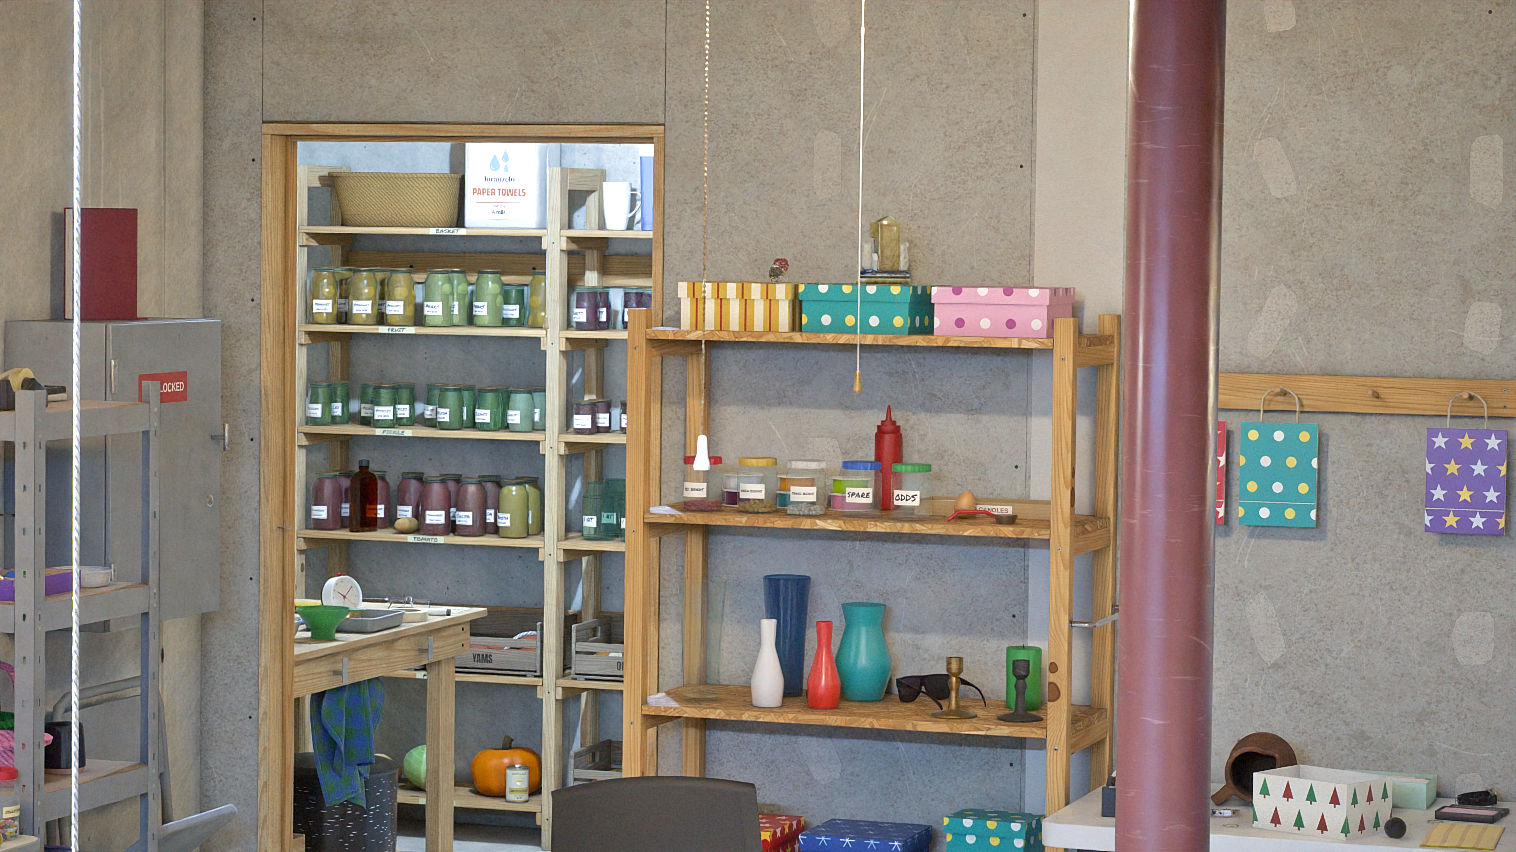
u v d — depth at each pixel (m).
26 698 6.594
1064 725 7.062
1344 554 7.257
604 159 11.047
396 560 11.332
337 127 7.916
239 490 8.038
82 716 7.425
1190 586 2.728
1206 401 2.727
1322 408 7.236
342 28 7.905
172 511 7.456
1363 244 7.216
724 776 7.702
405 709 11.346
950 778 7.542
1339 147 7.222
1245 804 7.083
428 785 9.236
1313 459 7.207
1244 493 7.254
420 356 11.273
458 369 11.234
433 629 9.066
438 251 11.237
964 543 7.509
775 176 7.603
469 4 7.807
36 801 6.611
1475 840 6.691
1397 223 7.193
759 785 7.678
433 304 10.888
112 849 7.746
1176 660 2.729
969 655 7.517
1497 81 7.118
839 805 7.623
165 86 7.860
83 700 7.612
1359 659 7.257
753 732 7.677
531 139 7.845
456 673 10.905
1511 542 7.150
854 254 7.556
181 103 7.929
